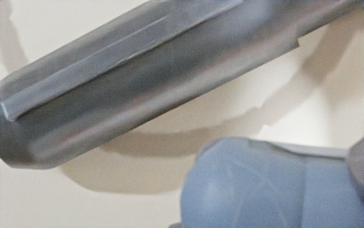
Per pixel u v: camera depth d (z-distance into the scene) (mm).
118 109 108
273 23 106
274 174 59
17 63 129
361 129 116
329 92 118
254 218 58
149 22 108
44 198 123
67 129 109
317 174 59
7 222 123
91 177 122
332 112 117
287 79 120
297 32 110
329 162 60
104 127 110
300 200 58
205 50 106
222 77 110
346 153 62
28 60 129
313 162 60
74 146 111
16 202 124
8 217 123
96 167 122
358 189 58
